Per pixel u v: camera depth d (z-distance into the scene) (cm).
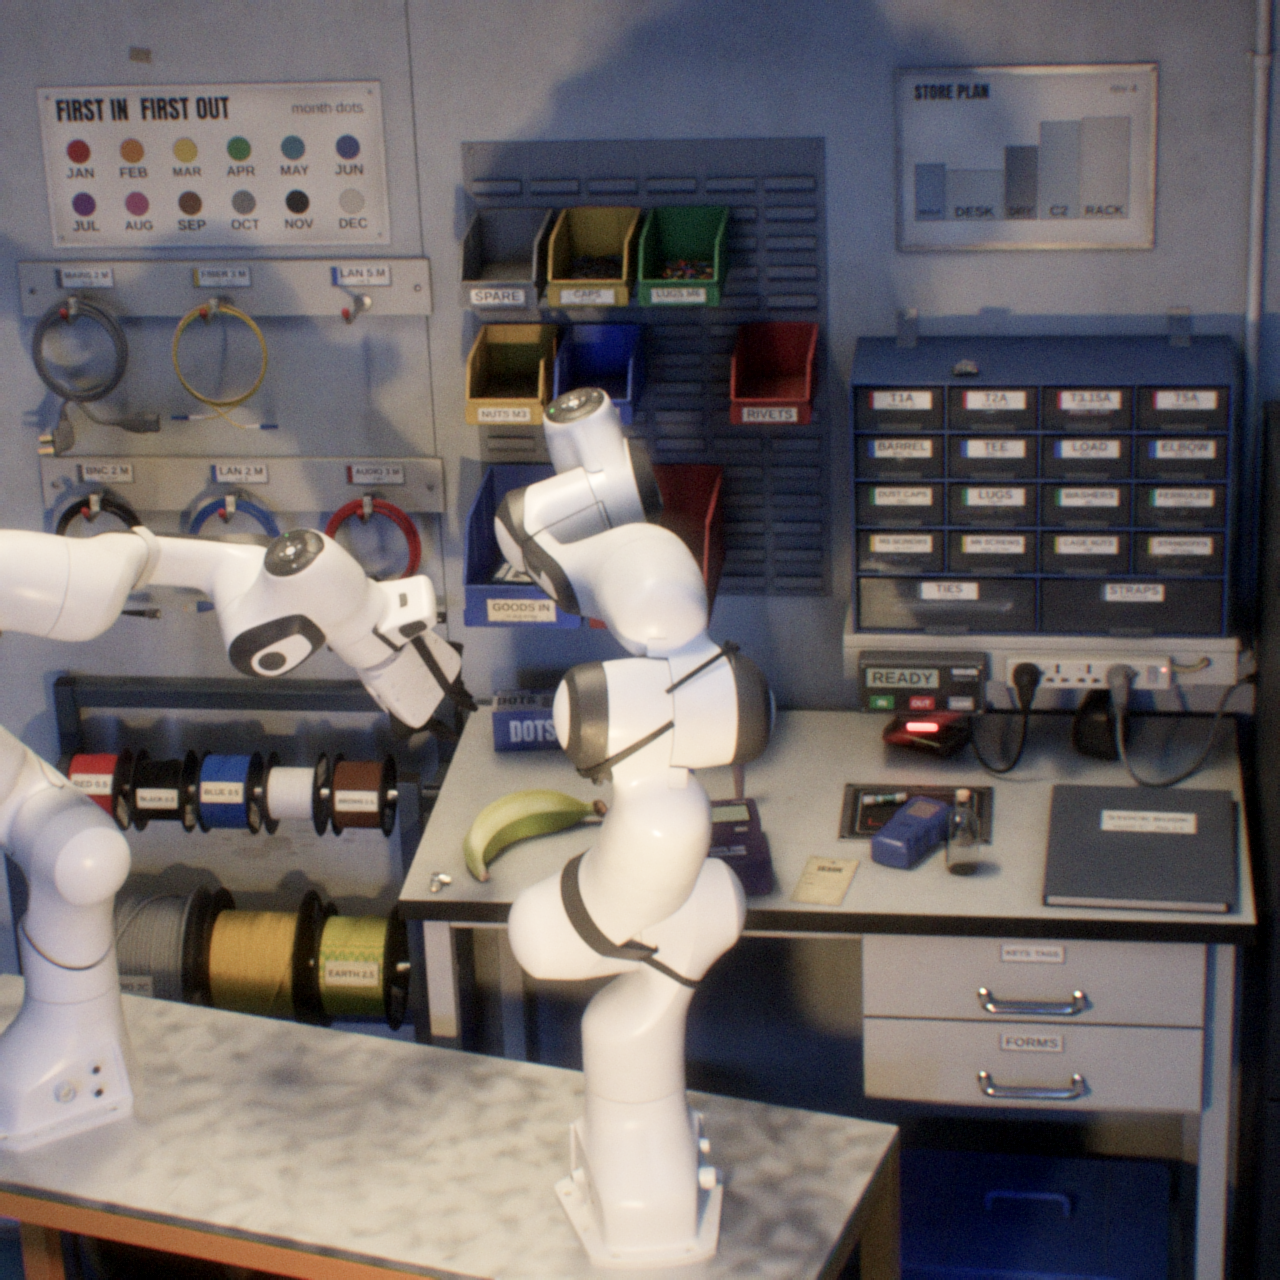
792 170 412.9
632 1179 353.4
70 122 427.0
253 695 449.1
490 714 443.6
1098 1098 392.5
